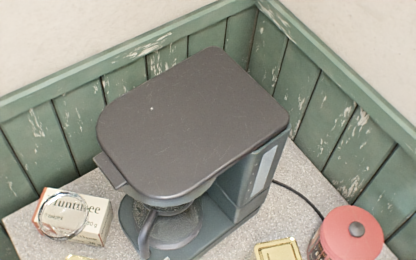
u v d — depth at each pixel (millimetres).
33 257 898
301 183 1009
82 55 767
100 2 708
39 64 726
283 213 969
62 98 815
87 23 723
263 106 696
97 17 726
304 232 947
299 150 1056
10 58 685
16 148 841
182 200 660
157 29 821
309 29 836
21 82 731
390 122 748
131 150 645
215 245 913
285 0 859
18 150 848
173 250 875
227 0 872
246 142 660
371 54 735
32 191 968
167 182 620
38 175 941
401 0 641
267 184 848
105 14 732
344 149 915
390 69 715
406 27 654
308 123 982
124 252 910
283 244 825
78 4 686
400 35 669
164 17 818
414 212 828
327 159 991
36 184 960
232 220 898
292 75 952
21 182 922
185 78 721
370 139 834
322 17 794
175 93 704
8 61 686
